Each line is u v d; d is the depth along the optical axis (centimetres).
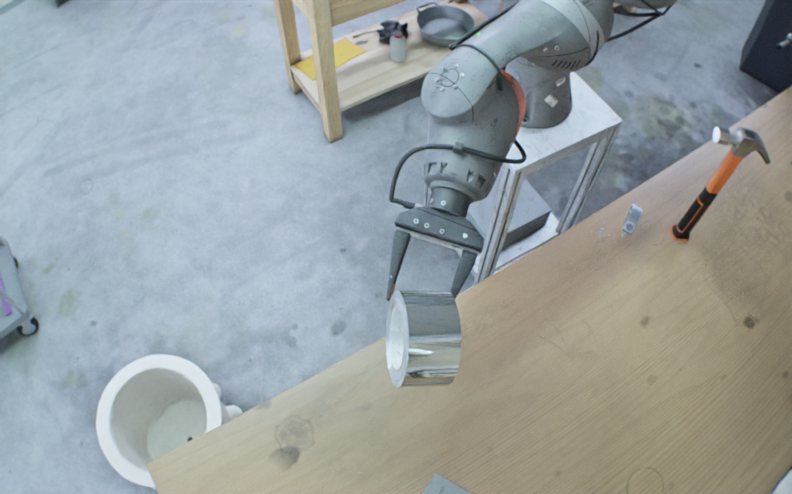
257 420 91.9
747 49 258.9
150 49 271.6
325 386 95.0
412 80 231.1
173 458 88.2
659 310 100.8
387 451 89.5
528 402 93.1
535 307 101.6
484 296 102.8
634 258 106.3
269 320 197.6
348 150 233.8
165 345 192.7
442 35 243.4
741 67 264.3
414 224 74.8
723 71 264.9
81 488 165.6
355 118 242.5
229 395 184.2
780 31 230.2
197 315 198.5
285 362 190.2
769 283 103.0
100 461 170.9
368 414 92.6
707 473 84.9
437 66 74.1
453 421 91.8
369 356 97.5
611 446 88.7
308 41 268.8
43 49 280.4
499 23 72.9
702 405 91.2
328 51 193.0
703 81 259.6
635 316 100.3
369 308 199.7
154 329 195.6
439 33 244.1
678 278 104.0
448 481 86.3
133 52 271.4
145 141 239.3
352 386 95.0
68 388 183.5
